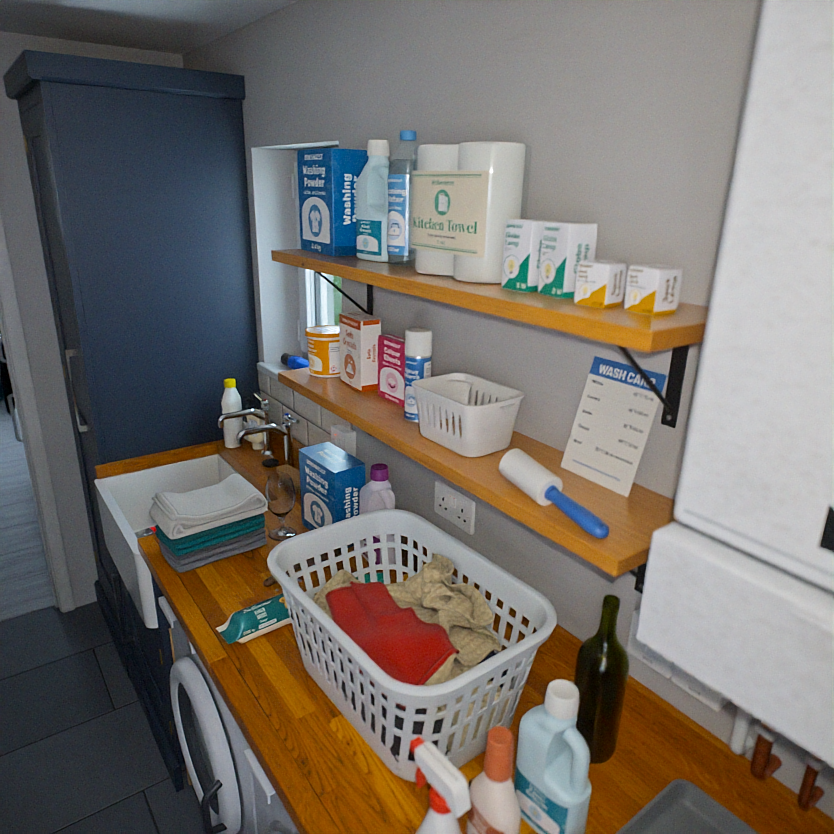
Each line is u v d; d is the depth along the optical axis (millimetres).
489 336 1364
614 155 1039
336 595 1236
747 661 643
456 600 1222
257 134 2111
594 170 1076
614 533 953
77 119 1902
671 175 966
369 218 1397
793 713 614
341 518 1699
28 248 2428
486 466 1173
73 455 2735
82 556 2880
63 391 2641
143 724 2306
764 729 926
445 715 975
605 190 1065
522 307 943
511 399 1194
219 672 1292
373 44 1510
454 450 1227
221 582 1583
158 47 2411
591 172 1081
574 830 945
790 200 562
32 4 1853
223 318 2331
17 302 2447
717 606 660
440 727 1091
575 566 1279
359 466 1689
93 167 1961
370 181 1388
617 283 919
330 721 1180
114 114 1953
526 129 1179
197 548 1618
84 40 2318
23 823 1943
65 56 1818
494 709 1080
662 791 1017
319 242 1548
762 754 938
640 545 922
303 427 2211
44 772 2111
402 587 1297
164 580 1586
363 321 1515
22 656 2621
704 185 928
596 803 1034
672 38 927
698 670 693
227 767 1491
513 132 1206
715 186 915
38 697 2416
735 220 604
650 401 1051
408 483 1737
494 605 1222
